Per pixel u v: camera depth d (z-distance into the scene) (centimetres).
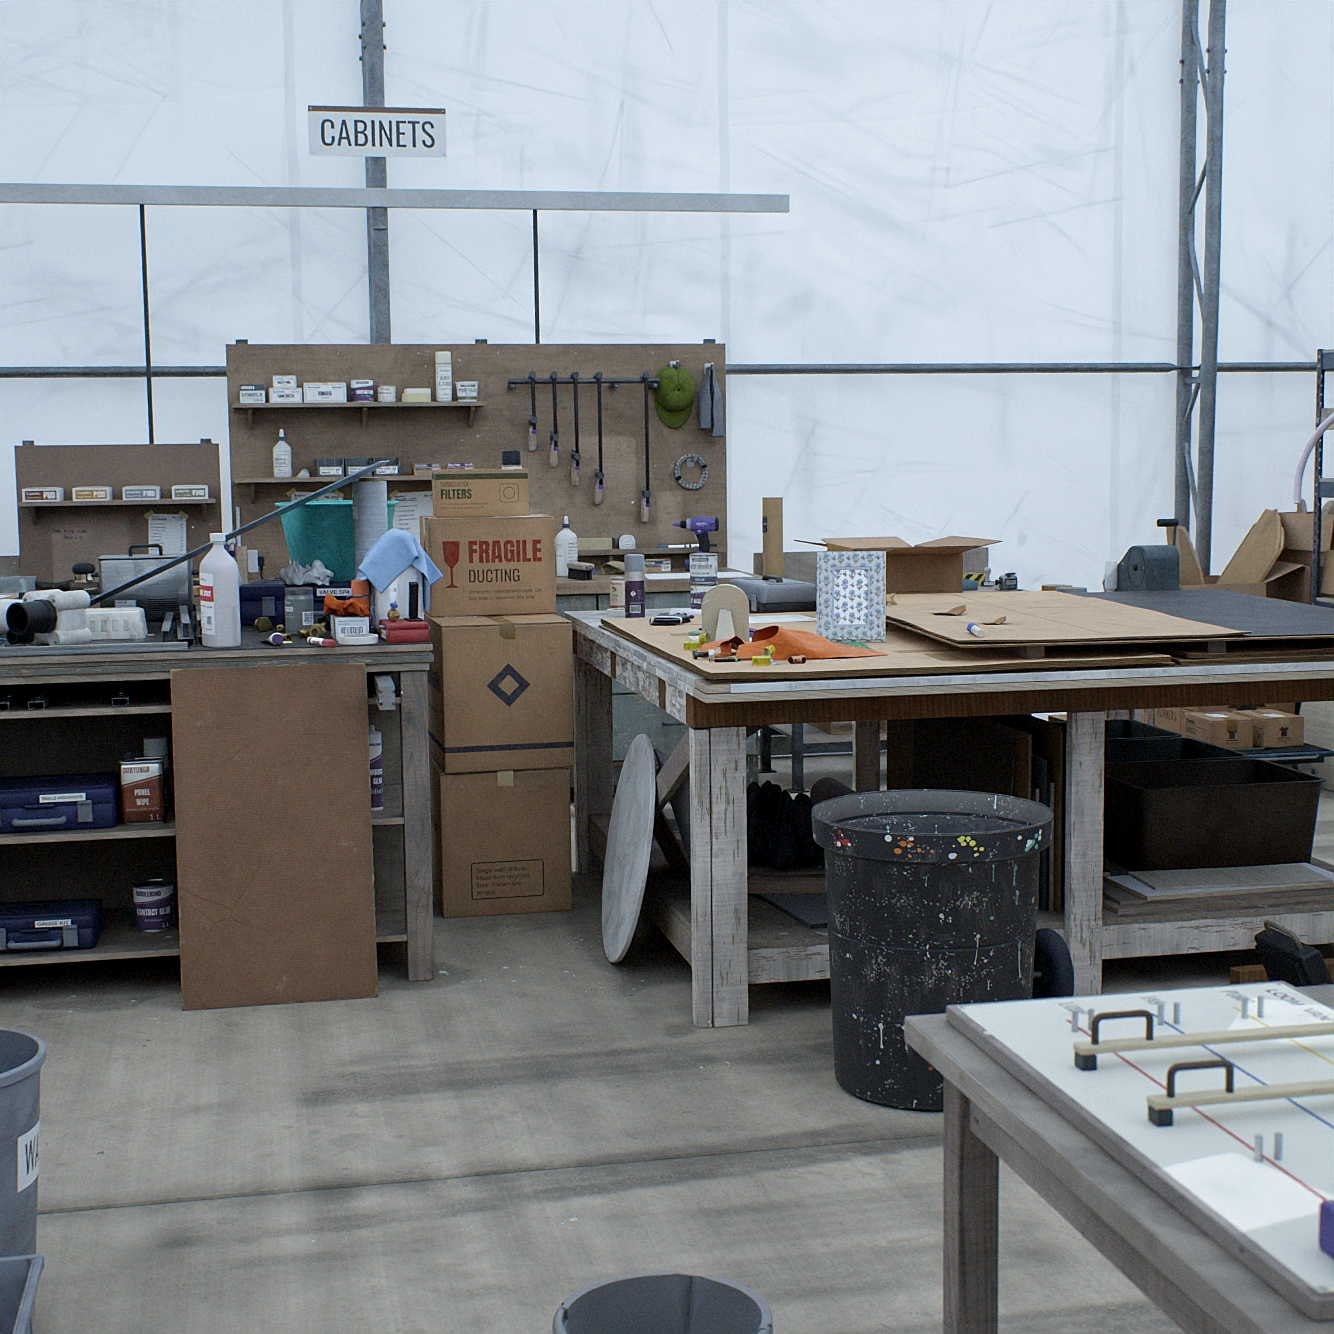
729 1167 394.2
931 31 890.1
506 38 851.3
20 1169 317.6
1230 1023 216.3
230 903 511.5
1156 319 927.0
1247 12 920.3
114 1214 373.8
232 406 806.4
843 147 887.6
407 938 532.8
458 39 847.1
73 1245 359.5
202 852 510.3
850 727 845.6
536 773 606.1
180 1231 365.3
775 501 848.8
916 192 896.5
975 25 894.0
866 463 905.1
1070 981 480.3
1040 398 919.2
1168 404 932.7
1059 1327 321.5
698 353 844.3
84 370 817.7
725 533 855.1
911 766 609.0
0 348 821.8
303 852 515.5
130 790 521.9
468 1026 492.1
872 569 527.7
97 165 822.3
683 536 851.4
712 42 870.1
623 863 550.5
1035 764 523.6
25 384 825.4
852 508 906.0
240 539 811.2
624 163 867.6
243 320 840.9
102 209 824.6
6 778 536.2
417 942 533.3
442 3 844.1
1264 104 926.9
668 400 834.4
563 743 606.9
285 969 514.0
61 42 814.3
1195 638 484.5
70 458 795.7
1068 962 481.1
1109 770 592.5
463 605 625.8
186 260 833.7
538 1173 392.2
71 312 826.3
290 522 590.4
